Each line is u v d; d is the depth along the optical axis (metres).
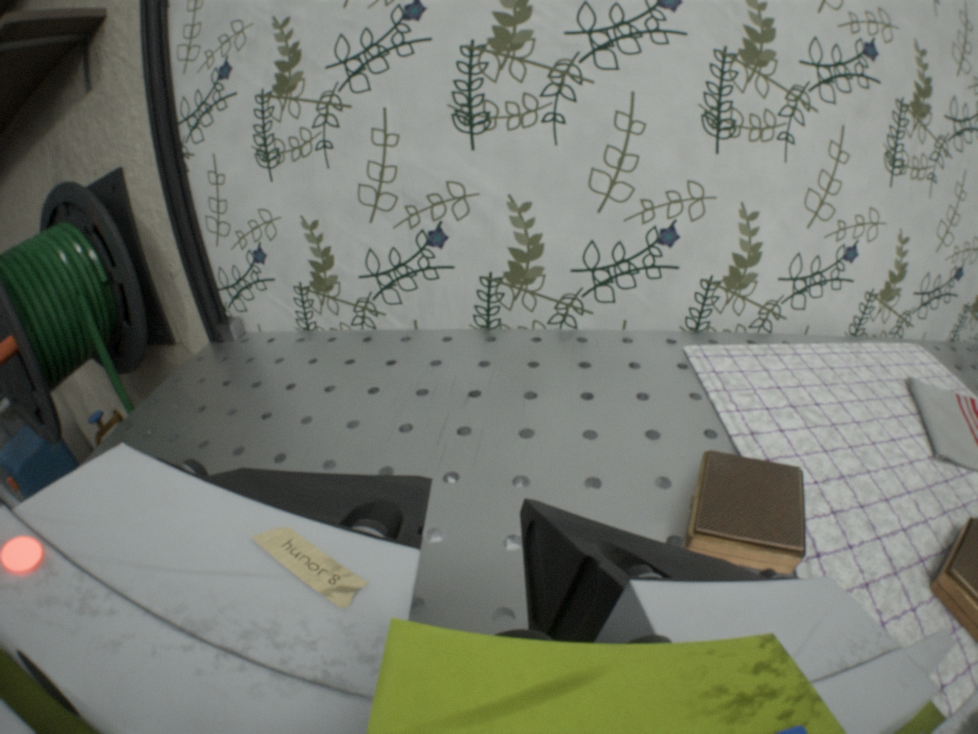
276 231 0.442
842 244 0.354
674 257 0.403
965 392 0.273
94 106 0.396
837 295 0.387
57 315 0.375
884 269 0.355
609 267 0.420
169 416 0.360
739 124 0.317
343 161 0.390
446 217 0.414
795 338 0.415
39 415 0.388
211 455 0.308
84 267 0.419
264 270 0.472
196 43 0.311
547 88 0.332
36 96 0.362
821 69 0.262
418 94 0.347
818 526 0.203
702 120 0.323
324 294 0.481
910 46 0.204
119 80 0.376
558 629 0.060
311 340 0.488
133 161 0.456
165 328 0.619
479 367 0.408
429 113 0.357
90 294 0.433
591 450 0.299
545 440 0.312
